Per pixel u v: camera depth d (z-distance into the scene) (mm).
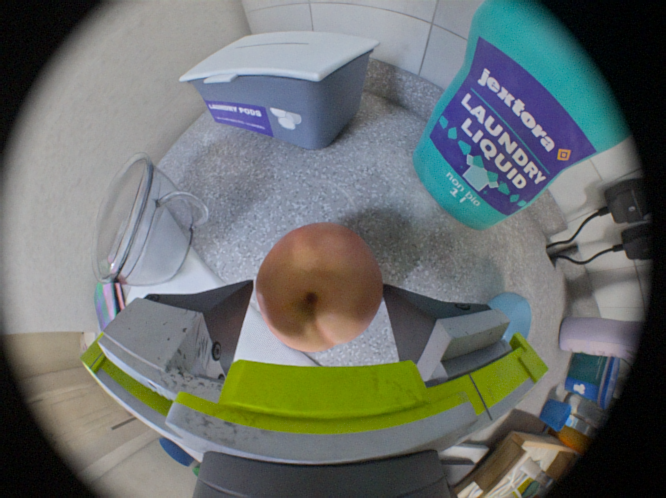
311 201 186
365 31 118
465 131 92
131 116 124
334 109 147
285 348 162
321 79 94
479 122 76
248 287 110
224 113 182
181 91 175
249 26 147
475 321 56
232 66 103
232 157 204
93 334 634
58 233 72
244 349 162
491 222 138
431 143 135
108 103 71
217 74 108
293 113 145
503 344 51
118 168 157
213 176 201
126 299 180
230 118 189
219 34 127
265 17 121
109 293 167
